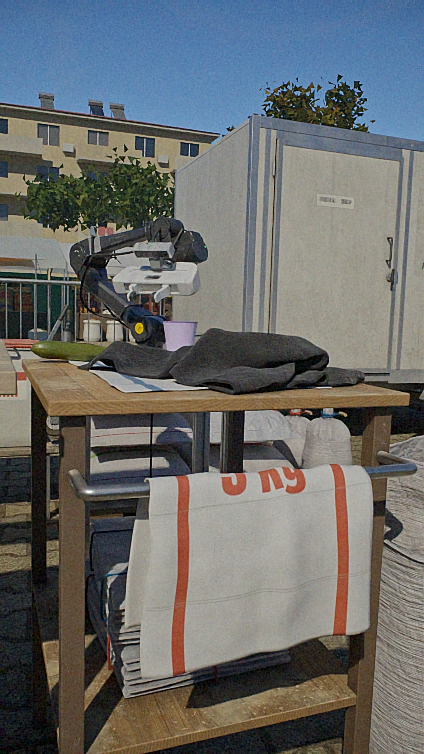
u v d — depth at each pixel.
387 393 0.805
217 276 3.920
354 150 3.589
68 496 0.685
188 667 0.648
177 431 2.358
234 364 0.840
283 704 0.841
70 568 0.696
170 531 0.628
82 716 0.722
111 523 1.127
